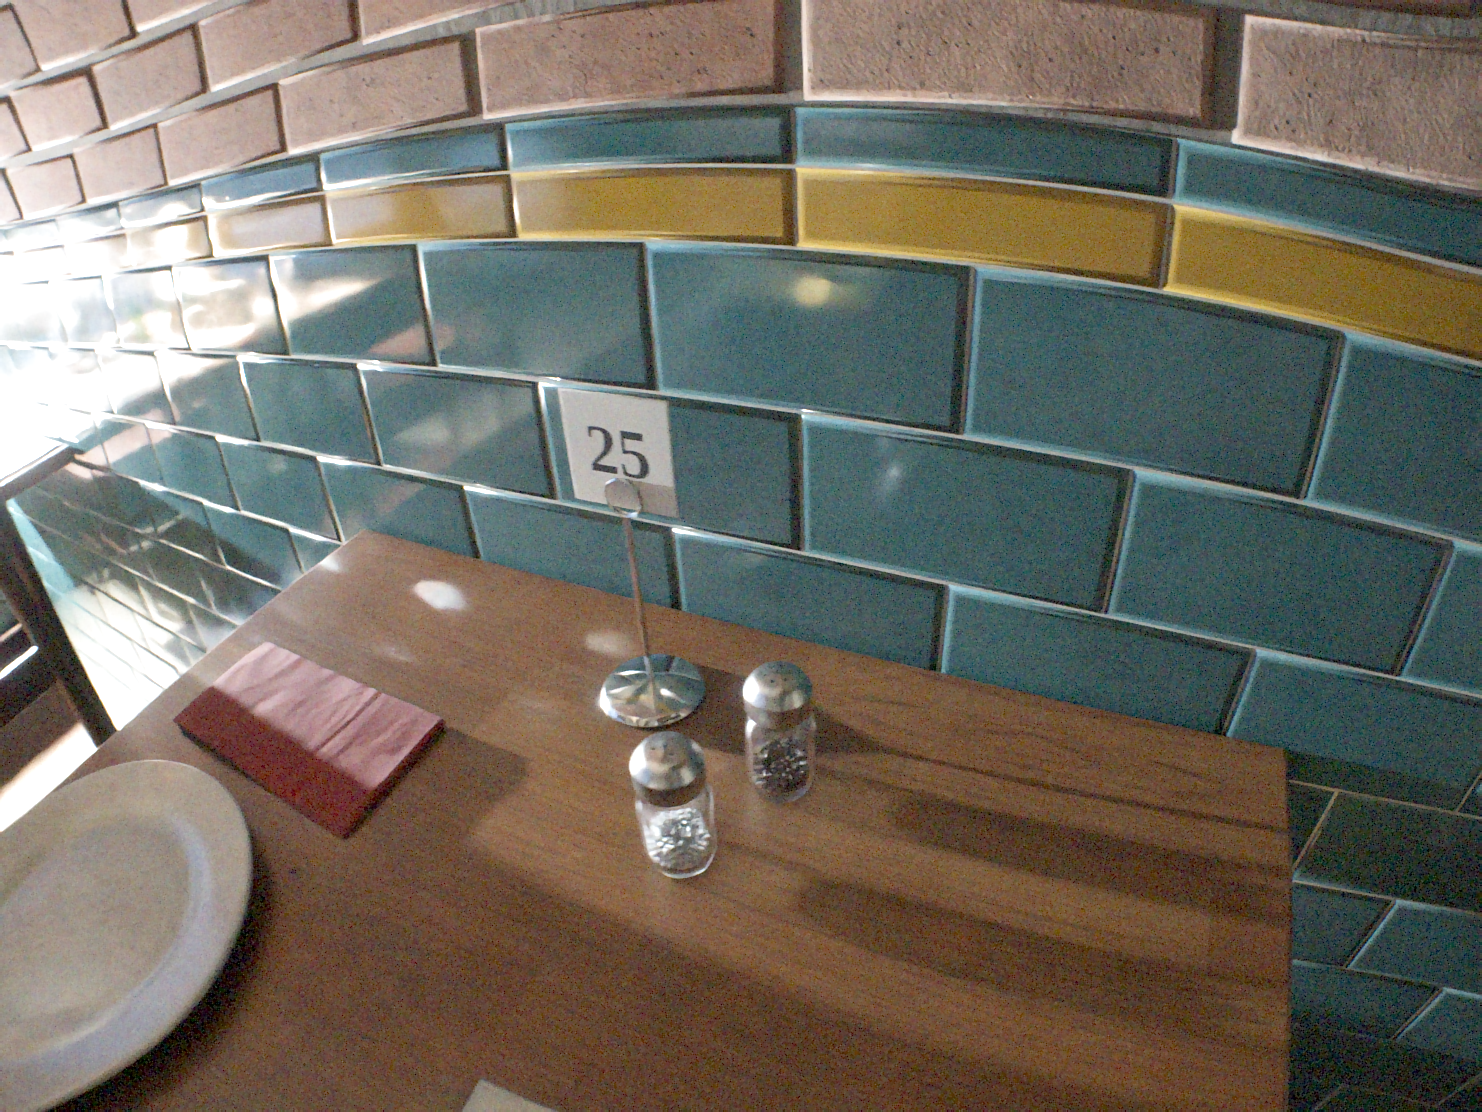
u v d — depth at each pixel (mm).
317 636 624
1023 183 397
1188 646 490
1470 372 335
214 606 1047
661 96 446
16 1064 298
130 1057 303
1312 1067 648
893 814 471
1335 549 417
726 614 633
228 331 718
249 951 384
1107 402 437
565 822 473
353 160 550
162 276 726
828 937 406
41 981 339
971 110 389
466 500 693
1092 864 431
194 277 702
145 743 516
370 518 762
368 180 555
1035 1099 323
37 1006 328
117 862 412
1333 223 335
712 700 557
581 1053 352
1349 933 548
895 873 437
